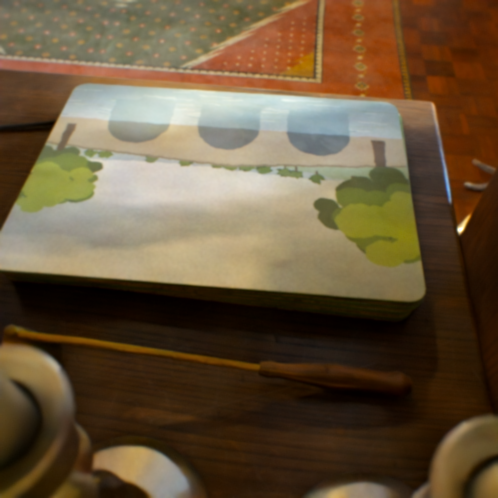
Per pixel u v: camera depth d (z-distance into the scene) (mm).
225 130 409
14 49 1976
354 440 287
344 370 293
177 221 348
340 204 360
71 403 125
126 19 2132
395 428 292
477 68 1955
